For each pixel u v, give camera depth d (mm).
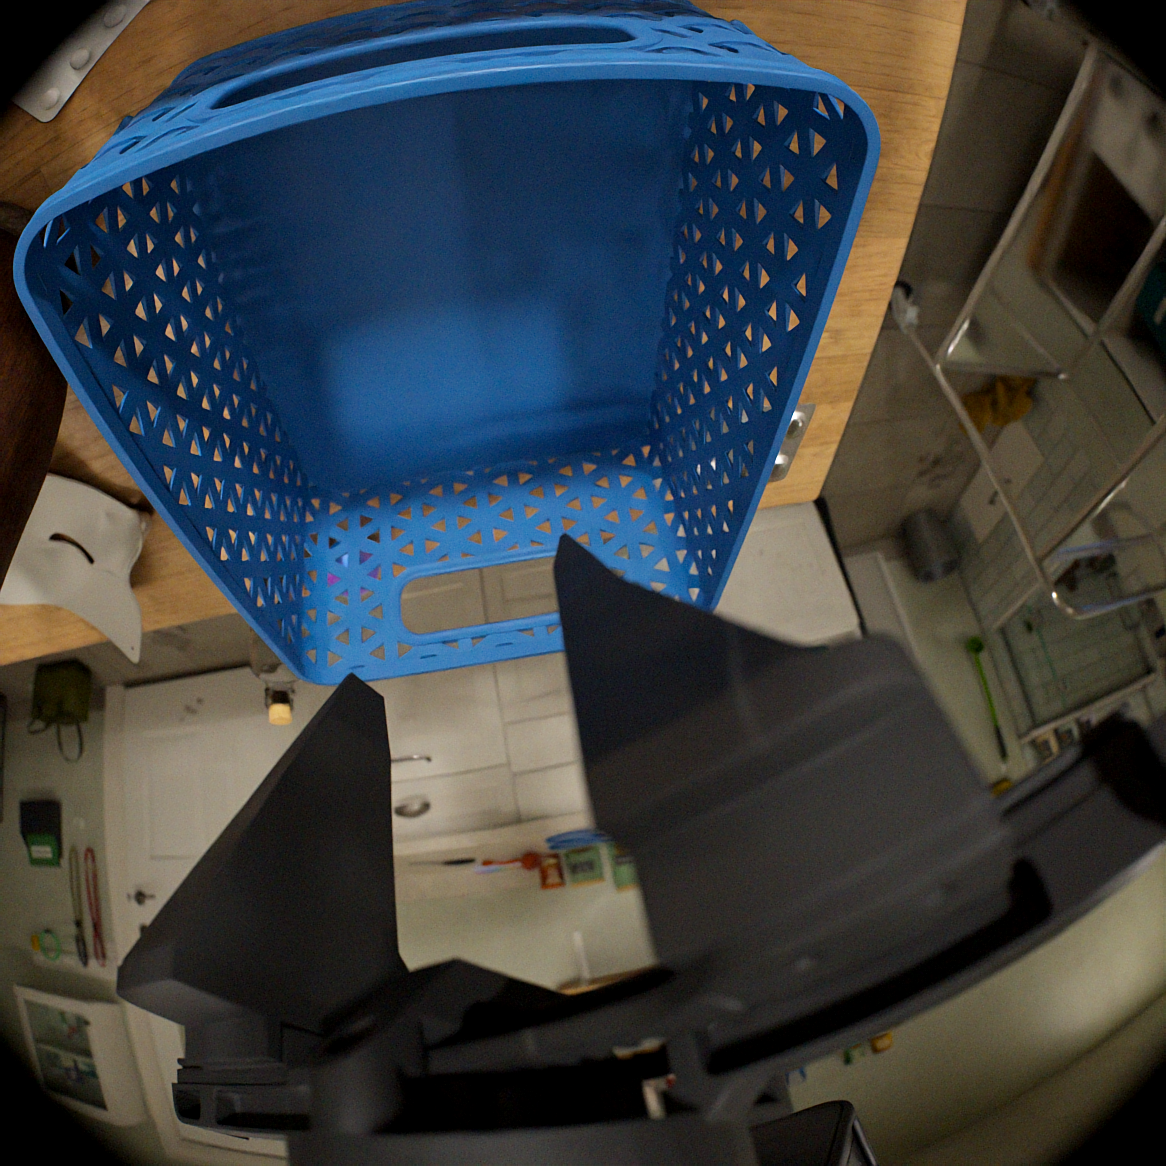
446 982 69
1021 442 2007
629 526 365
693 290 259
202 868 94
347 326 271
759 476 238
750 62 107
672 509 356
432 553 354
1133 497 1006
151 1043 1779
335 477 356
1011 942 51
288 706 393
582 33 175
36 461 175
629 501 371
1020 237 1048
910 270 1427
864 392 1833
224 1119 80
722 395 257
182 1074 90
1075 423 1645
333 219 222
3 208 149
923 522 2508
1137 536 1210
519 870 2165
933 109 214
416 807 1708
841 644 52
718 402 263
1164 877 1905
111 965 1915
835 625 1925
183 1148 1546
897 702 50
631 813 53
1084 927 1887
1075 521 1036
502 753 1796
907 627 2496
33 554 330
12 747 2356
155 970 73
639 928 2080
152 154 91
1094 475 1658
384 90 97
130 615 385
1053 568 1953
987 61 876
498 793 1747
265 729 2425
